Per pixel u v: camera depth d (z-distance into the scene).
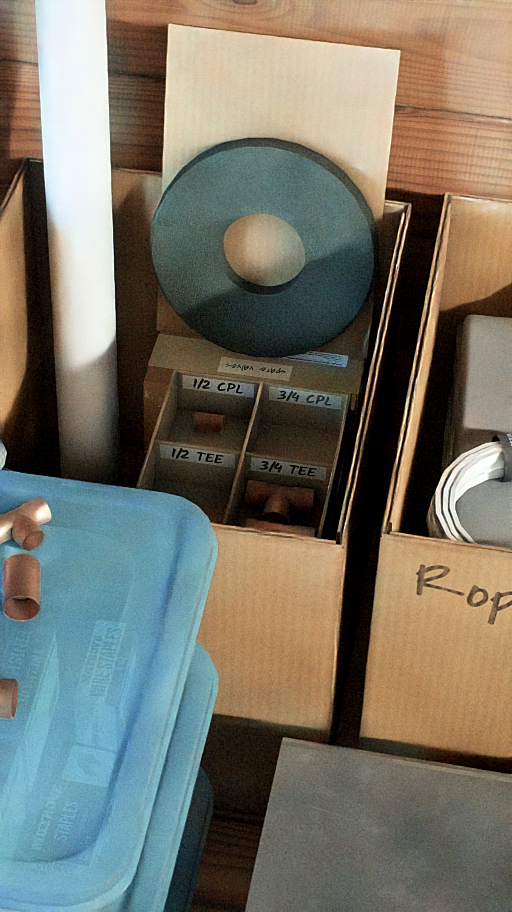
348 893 1.206
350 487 1.341
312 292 1.630
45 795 1.171
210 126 1.594
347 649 1.571
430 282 1.500
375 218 1.612
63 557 1.350
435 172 1.665
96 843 1.145
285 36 1.596
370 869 1.220
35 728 1.183
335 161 1.590
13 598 1.135
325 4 1.567
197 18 1.599
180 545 1.319
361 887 1.209
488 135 1.627
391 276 1.530
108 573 1.354
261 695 1.420
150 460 1.553
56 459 1.848
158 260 1.640
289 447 1.624
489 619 1.315
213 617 1.368
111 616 1.389
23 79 1.676
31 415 1.800
